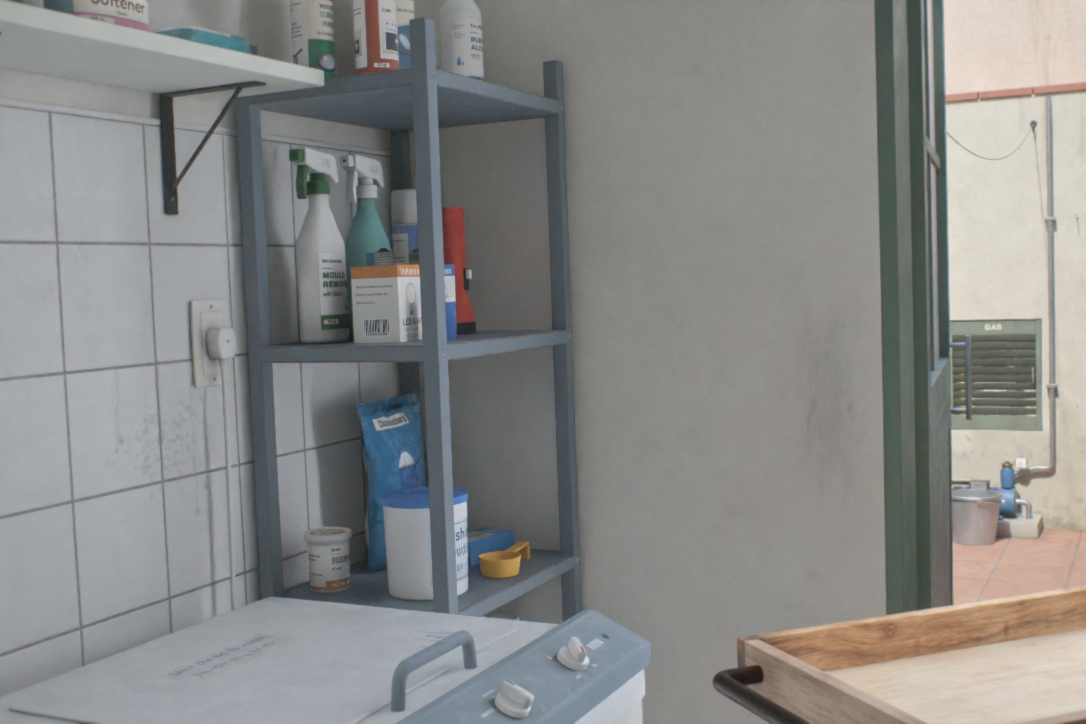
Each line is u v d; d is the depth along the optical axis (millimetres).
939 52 2643
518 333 1876
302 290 1755
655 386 1942
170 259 1620
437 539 1630
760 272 1856
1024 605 1532
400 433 1937
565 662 1306
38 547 1426
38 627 1425
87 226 1494
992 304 6204
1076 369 6056
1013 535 5984
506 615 2000
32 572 1418
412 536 1712
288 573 1837
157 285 1599
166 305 1613
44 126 1435
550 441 2028
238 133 1723
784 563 1872
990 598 4902
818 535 1847
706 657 1938
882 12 1751
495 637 1398
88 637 1492
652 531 1962
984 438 6268
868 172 1776
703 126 1878
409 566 1717
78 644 1478
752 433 1879
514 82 2009
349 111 1816
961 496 6022
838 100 1787
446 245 1899
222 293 1710
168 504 1615
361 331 1747
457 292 1904
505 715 1173
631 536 1978
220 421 1705
